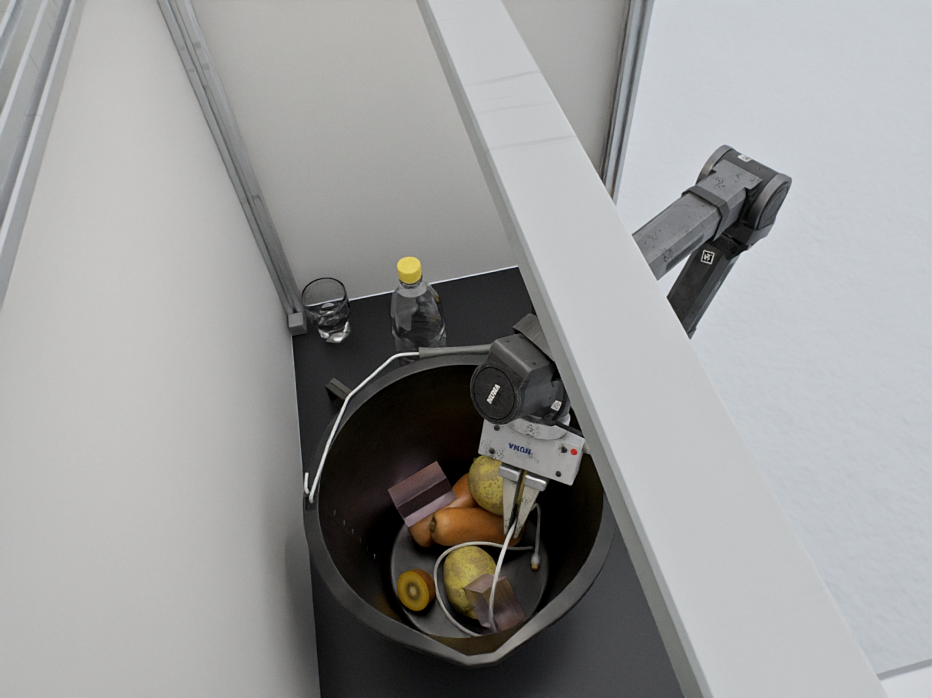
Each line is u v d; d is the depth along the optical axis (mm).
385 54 845
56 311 361
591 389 173
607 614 842
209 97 812
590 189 221
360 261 1121
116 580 365
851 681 129
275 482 795
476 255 1175
